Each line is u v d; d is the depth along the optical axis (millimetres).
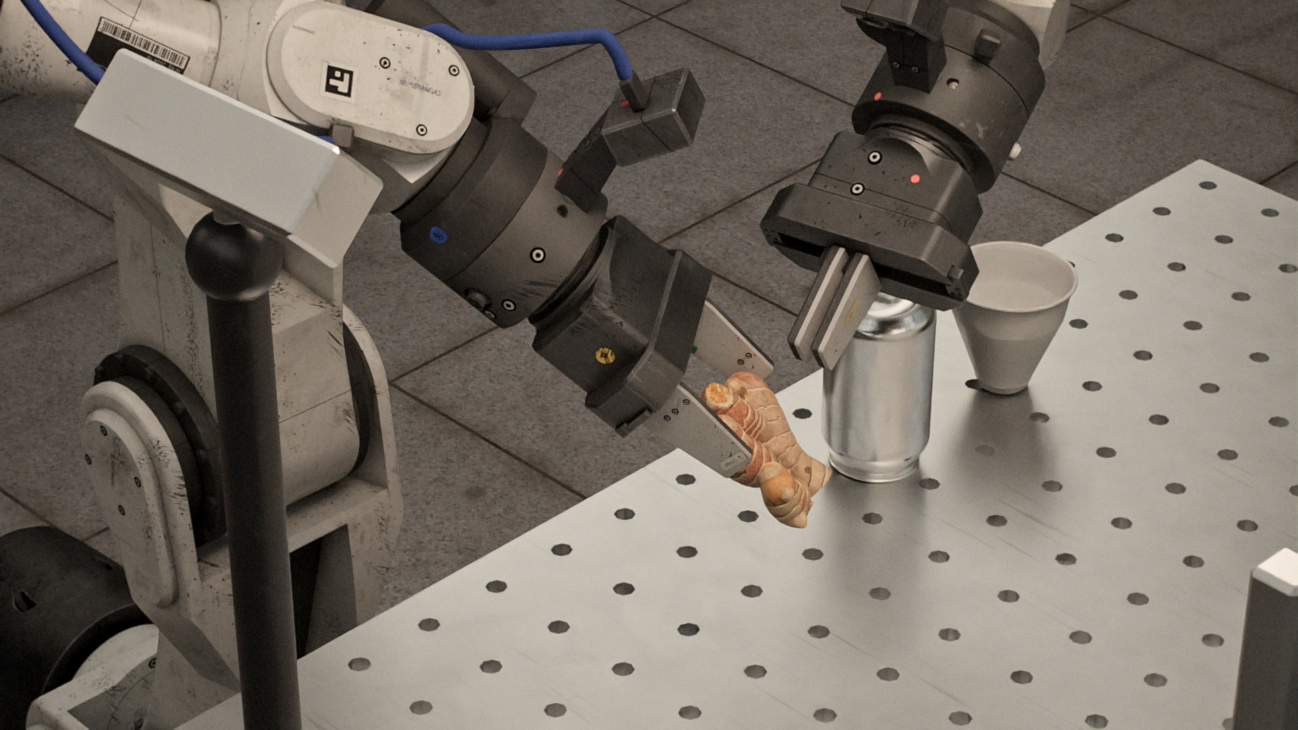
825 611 1800
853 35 3985
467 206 1580
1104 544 1854
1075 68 3909
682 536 1860
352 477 2217
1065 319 2061
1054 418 1964
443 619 1794
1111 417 1965
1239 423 1960
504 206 1584
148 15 1521
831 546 1852
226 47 1532
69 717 2332
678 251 1674
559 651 1769
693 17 4028
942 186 1697
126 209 2037
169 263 2021
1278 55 3936
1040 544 1854
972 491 1899
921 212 1693
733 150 3737
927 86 1704
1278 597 592
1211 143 3749
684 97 1562
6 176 3686
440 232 1586
